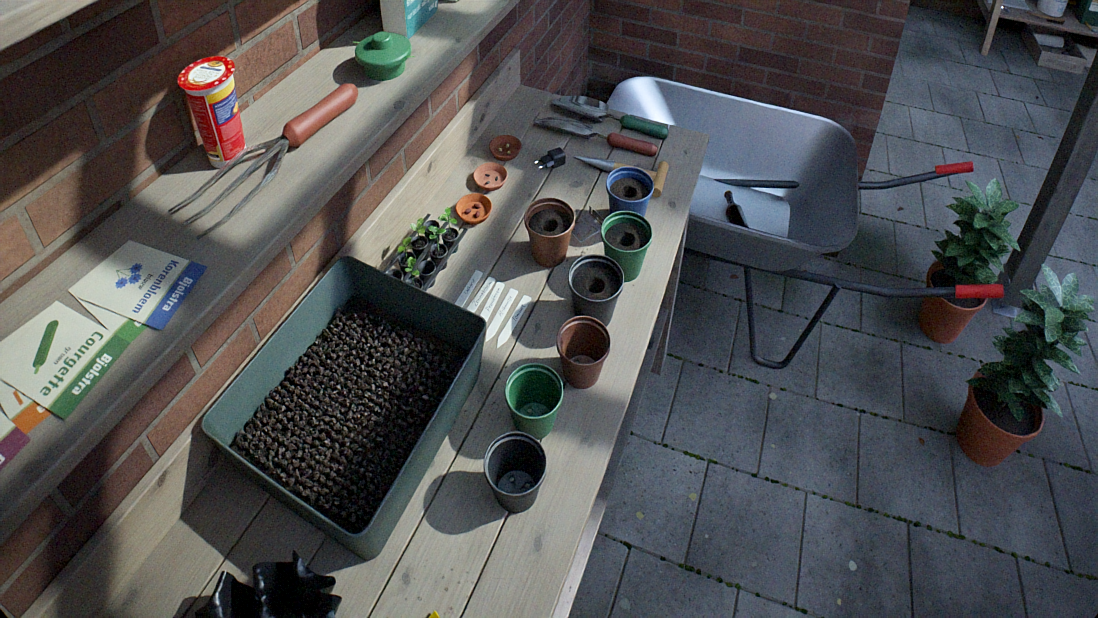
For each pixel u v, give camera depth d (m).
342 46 0.963
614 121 1.577
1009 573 1.261
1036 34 3.597
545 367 0.902
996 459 1.464
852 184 1.774
